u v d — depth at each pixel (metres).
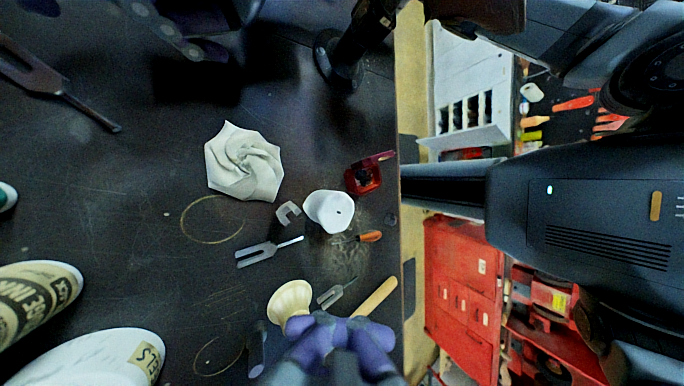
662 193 0.195
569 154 0.262
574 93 1.280
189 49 0.153
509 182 0.325
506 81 1.337
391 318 0.444
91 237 0.160
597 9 0.217
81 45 0.151
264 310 0.256
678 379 0.186
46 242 0.146
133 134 0.173
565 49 0.247
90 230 0.160
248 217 0.238
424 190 0.699
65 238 0.152
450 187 0.600
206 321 0.216
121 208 0.170
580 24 0.230
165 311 0.193
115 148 0.166
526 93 1.361
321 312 0.164
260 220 0.247
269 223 0.255
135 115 0.173
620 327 0.243
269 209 0.254
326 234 0.314
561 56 0.252
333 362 0.079
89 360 0.141
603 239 0.236
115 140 0.166
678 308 0.201
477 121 1.831
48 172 0.145
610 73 0.219
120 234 0.171
